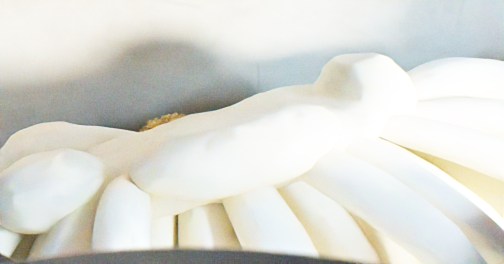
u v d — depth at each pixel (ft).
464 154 0.648
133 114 0.746
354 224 0.645
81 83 0.738
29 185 0.606
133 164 0.600
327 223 0.640
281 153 0.582
